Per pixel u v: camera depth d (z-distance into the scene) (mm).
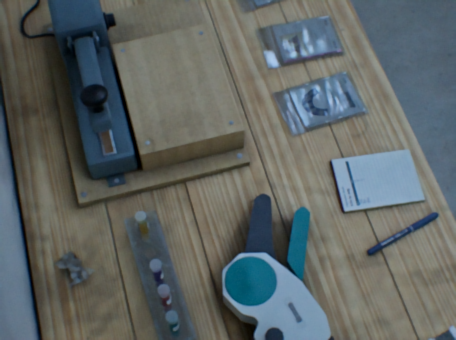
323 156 1279
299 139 1296
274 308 1101
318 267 1178
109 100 1257
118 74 1350
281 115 1321
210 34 1322
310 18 1432
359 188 1239
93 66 1212
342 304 1147
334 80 1351
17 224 1194
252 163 1273
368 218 1221
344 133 1302
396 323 1132
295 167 1268
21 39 1411
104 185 1236
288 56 1380
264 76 1364
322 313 1097
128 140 1218
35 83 1360
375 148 1286
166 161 1240
